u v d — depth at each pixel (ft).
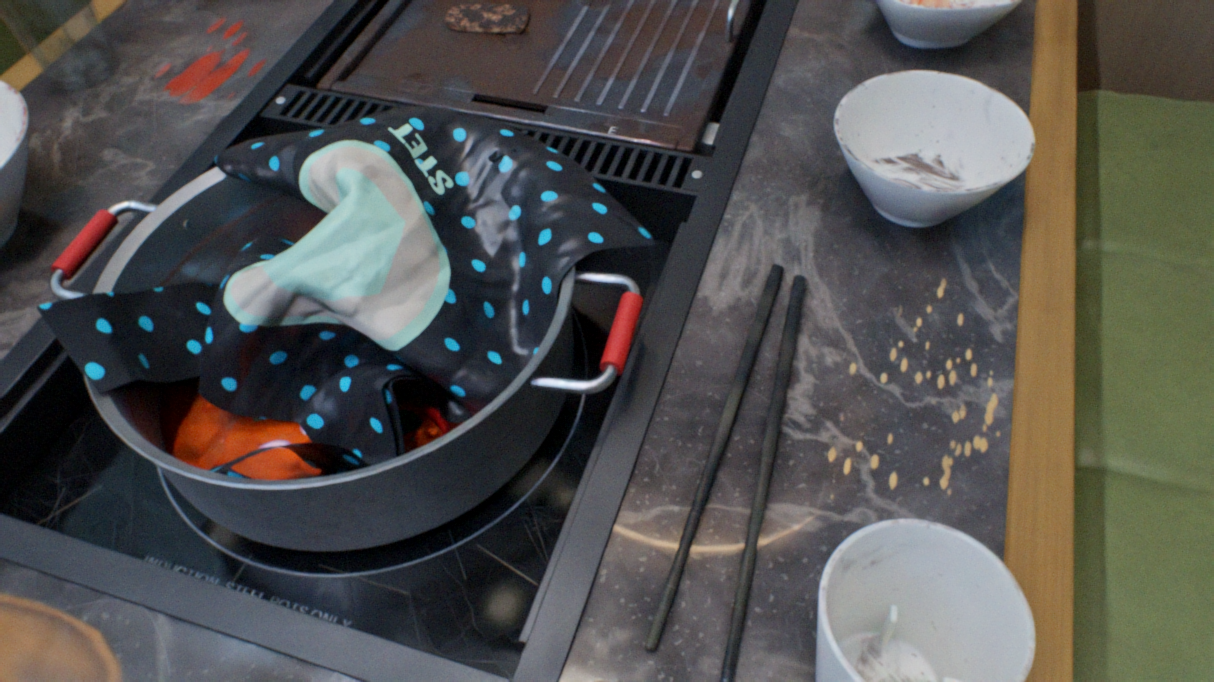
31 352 1.733
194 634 1.373
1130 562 2.482
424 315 1.588
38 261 1.901
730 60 2.307
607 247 1.666
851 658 1.289
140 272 1.746
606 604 1.374
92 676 1.339
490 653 1.500
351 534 1.528
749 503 1.471
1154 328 2.986
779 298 1.747
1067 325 1.673
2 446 1.693
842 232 1.852
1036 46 2.226
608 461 1.524
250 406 1.707
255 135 2.197
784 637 1.331
